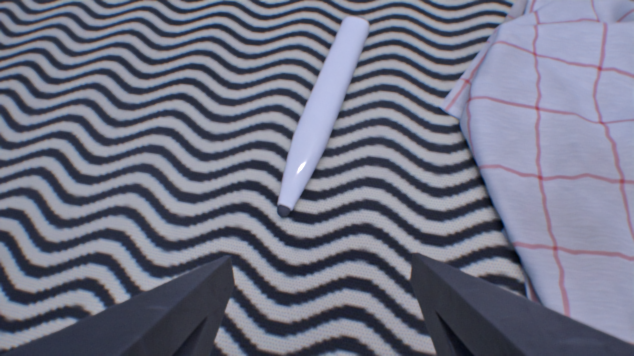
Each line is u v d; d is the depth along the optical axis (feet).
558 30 0.810
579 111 0.743
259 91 0.879
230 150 0.801
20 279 0.688
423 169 0.748
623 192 0.653
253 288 0.654
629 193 0.652
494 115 0.723
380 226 0.695
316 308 0.630
